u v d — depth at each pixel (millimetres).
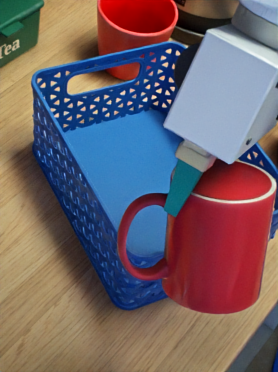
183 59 545
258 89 496
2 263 837
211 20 1095
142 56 1003
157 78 975
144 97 989
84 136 965
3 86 1005
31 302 813
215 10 1082
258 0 494
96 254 834
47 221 882
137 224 892
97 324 809
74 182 824
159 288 814
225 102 507
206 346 814
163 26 1043
